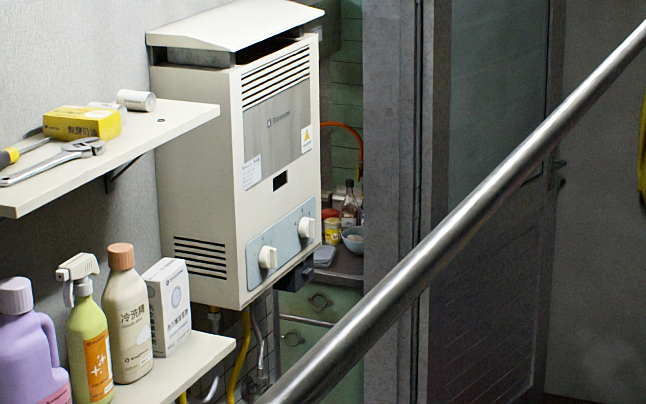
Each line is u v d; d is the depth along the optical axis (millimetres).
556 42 3931
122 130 1819
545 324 4332
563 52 3991
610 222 4251
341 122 4189
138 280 1922
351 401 3926
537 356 4334
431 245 788
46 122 1772
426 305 3573
